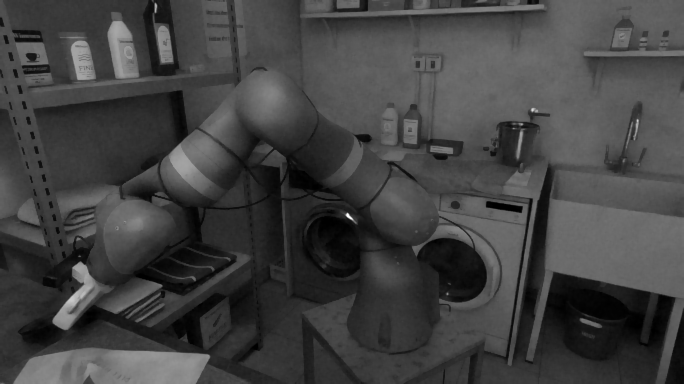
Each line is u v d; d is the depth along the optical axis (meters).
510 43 2.237
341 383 1.991
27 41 1.165
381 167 0.974
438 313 1.240
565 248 1.847
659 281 1.727
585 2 2.044
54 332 0.946
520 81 2.270
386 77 2.598
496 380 2.007
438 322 1.238
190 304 1.712
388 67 2.574
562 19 2.104
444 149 2.291
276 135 0.800
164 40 1.526
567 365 2.100
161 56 1.529
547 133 2.288
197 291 1.771
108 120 1.705
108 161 1.732
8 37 1.037
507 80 2.297
